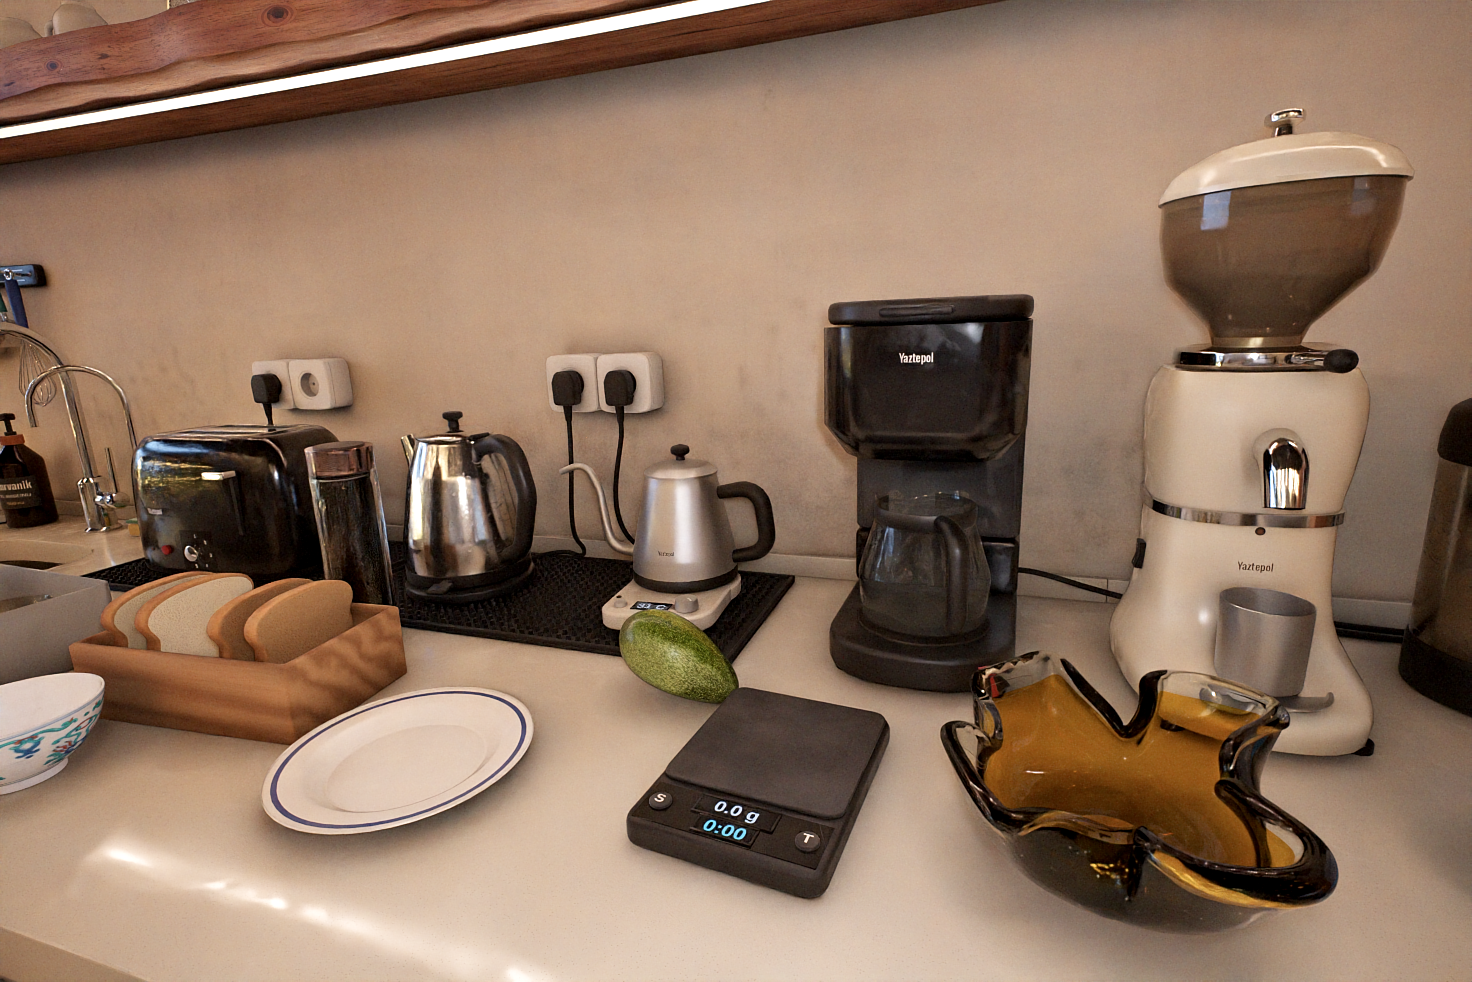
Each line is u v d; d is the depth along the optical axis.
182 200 1.252
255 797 0.574
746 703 0.631
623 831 0.517
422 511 0.907
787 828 0.481
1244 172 0.563
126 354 1.384
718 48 0.892
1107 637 0.791
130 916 0.463
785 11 0.794
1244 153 0.574
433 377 1.158
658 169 0.961
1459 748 0.582
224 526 1.020
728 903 0.451
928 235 0.868
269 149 1.167
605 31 0.800
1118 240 0.805
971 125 0.828
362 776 0.585
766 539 0.876
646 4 0.766
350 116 1.103
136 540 1.321
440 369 1.150
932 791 0.548
